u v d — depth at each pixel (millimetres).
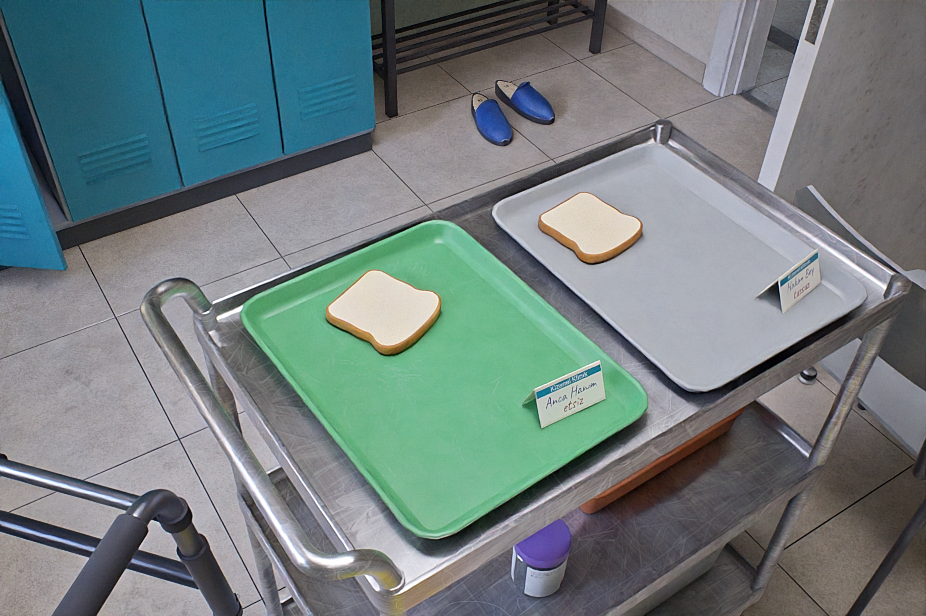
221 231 2553
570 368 1047
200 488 1937
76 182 2340
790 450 1413
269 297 1098
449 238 1201
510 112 3032
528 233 1222
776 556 1538
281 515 797
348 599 1217
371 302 1097
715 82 3114
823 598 1785
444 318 1102
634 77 3214
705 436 1378
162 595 1759
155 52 2247
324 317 1098
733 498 1347
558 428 984
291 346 1063
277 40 2408
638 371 1049
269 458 1997
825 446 1336
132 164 2395
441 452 957
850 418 2115
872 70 1691
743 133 2971
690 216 1256
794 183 1785
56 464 1973
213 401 888
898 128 1881
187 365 921
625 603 1207
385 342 1050
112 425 2053
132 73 2247
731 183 1315
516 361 1053
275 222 2587
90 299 2345
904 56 1723
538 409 972
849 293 1140
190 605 1745
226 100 2432
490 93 3116
